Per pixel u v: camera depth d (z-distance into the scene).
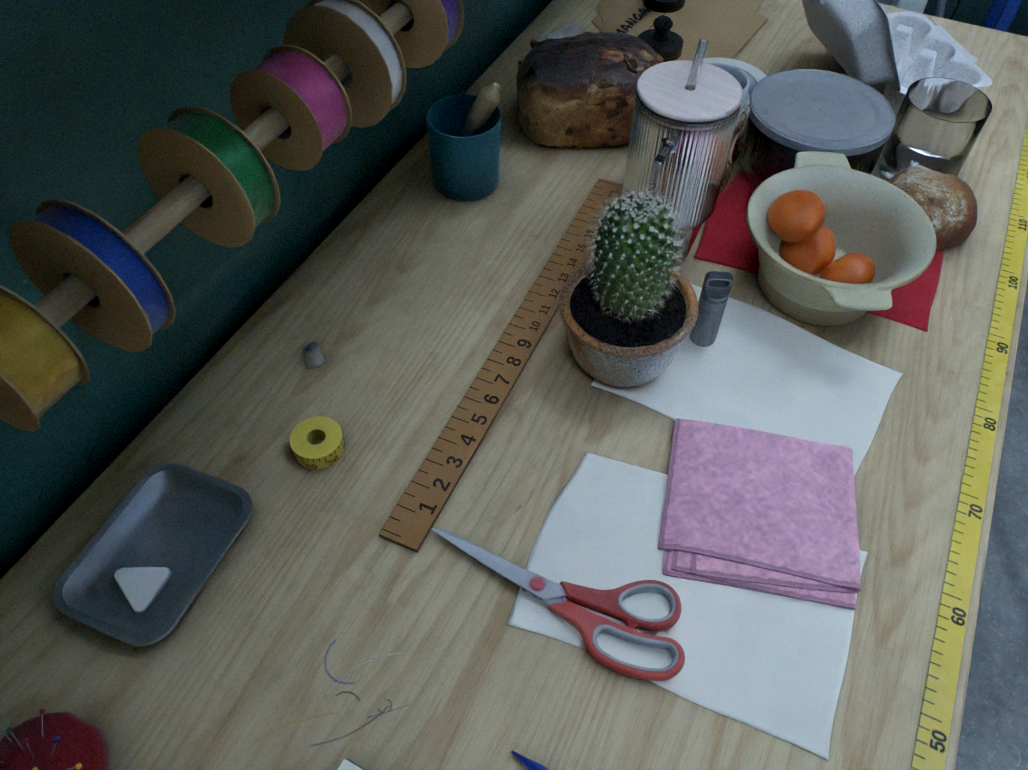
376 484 0.689
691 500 0.671
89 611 0.611
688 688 0.585
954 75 1.036
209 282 0.766
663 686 0.586
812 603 0.626
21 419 0.382
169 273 0.714
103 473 0.693
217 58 0.676
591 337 0.688
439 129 0.913
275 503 0.677
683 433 0.713
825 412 0.740
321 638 0.606
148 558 0.643
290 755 0.556
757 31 1.155
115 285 0.387
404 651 0.601
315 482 0.689
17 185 0.553
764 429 0.727
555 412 0.737
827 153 0.837
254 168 0.445
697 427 0.712
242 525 0.646
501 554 0.650
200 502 0.675
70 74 0.559
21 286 0.583
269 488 0.685
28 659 0.594
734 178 0.948
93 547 0.633
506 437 0.720
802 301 0.781
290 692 0.582
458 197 0.913
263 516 0.669
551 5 1.195
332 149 0.870
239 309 0.822
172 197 0.439
